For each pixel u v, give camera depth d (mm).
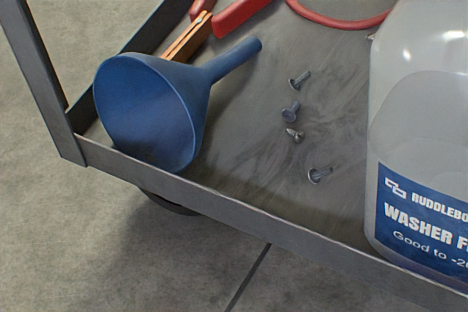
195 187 677
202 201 690
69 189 898
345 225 685
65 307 811
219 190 719
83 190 895
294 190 711
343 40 812
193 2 866
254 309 789
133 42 792
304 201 703
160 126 758
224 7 858
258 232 681
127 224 863
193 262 827
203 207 698
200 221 856
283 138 746
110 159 720
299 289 797
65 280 830
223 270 818
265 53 812
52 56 1025
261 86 787
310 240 646
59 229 868
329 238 631
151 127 759
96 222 868
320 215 693
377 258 617
